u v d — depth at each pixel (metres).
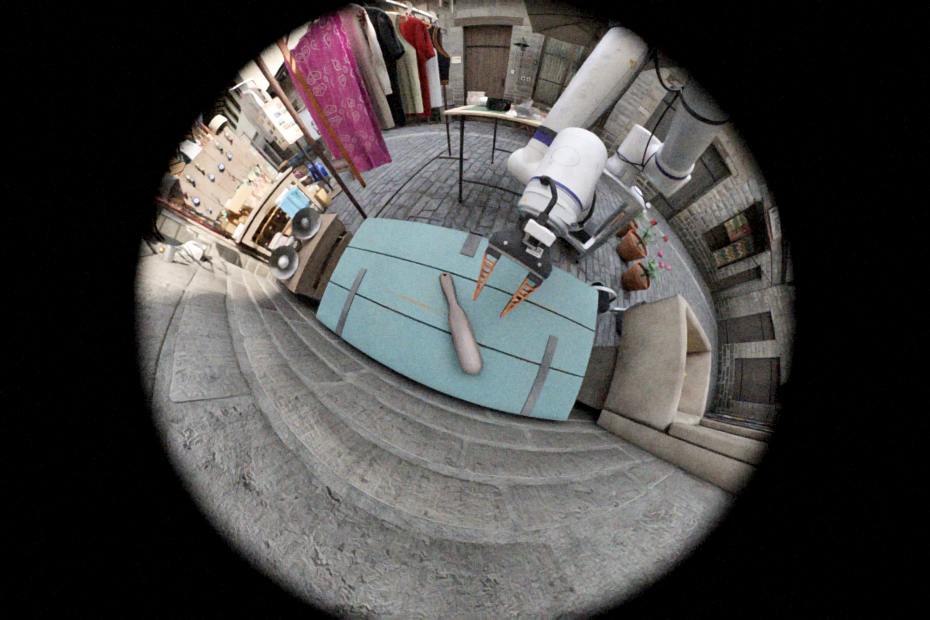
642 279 0.725
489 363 0.368
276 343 0.145
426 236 0.435
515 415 0.373
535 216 0.184
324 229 0.406
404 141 1.478
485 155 1.256
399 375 0.394
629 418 0.231
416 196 1.082
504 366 0.366
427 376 0.363
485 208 1.039
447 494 0.080
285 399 0.080
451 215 1.023
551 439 0.240
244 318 0.101
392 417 0.188
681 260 1.077
